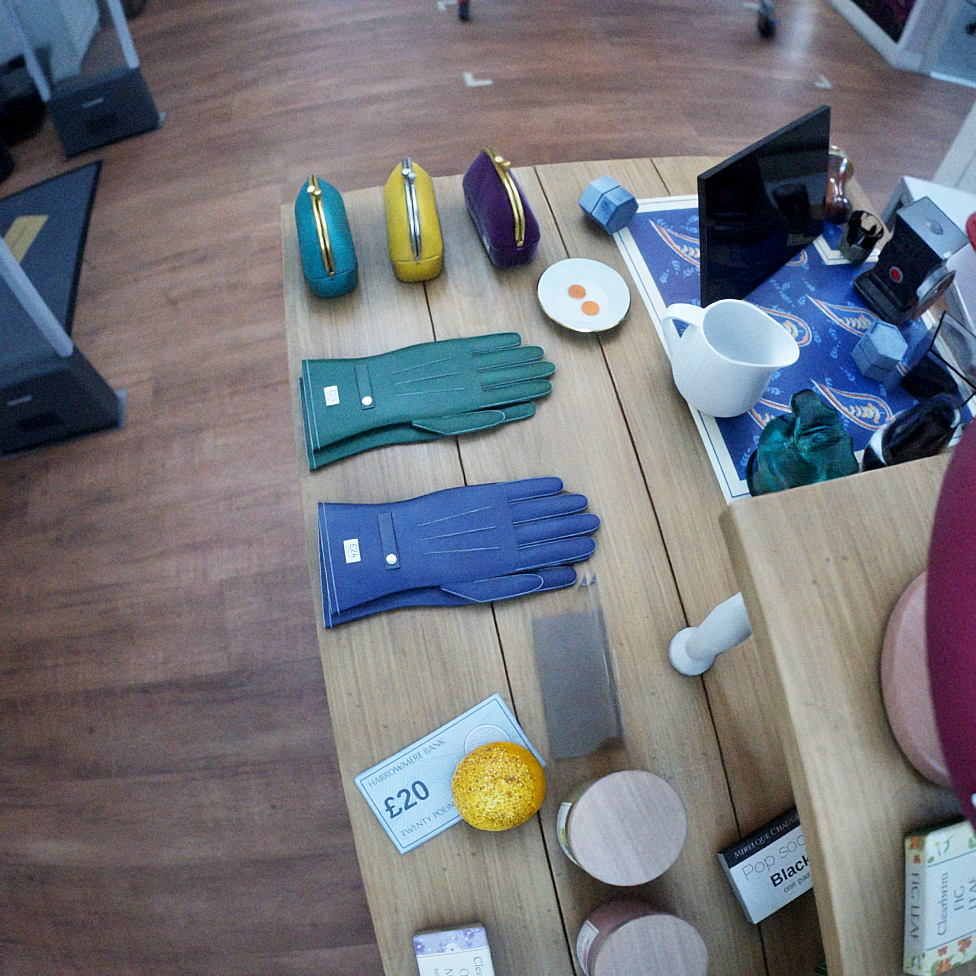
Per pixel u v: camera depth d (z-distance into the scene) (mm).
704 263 671
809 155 690
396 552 614
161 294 1712
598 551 637
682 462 674
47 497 1476
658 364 718
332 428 658
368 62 2143
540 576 622
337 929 1147
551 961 493
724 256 683
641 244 784
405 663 594
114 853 1171
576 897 517
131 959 1078
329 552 608
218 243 1783
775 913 506
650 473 669
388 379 685
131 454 1525
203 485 1499
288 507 1484
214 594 1403
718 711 581
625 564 633
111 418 1530
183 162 1932
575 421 688
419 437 671
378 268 760
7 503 1466
